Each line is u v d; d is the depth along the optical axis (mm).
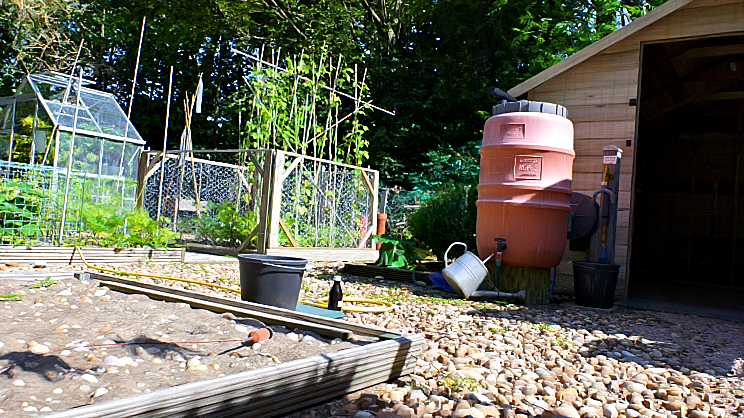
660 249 6545
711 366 2049
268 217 5392
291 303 2216
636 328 2823
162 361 1277
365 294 3243
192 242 6037
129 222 4515
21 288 2064
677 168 6450
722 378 1831
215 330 1620
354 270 4504
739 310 3936
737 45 4338
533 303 3493
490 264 3634
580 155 4174
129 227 4361
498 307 3228
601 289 3449
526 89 4307
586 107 4171
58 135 7628
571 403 1469
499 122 3541
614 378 1767
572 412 1385
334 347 1484
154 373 1150
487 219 3553
